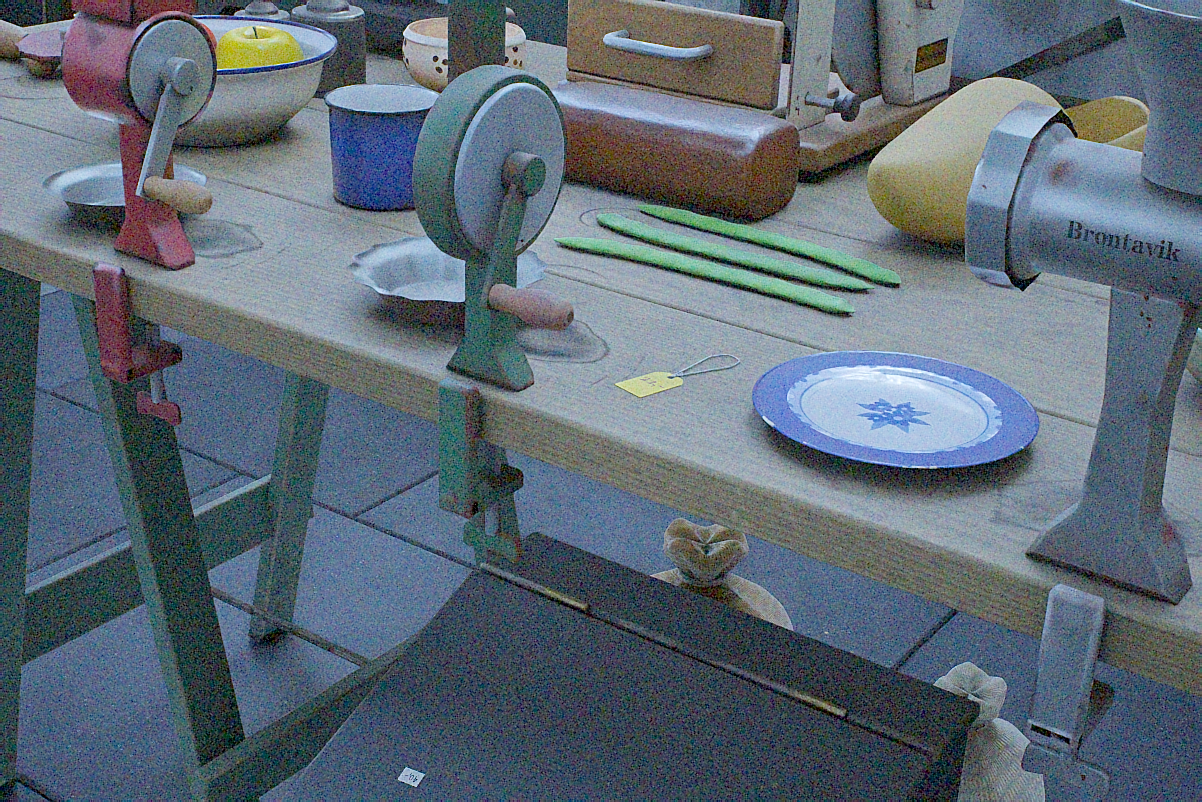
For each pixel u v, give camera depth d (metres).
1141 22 0.618
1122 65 2.835
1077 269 0.682
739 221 1.191
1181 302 0.666
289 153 1.309
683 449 0.838
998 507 0.792
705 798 1.200
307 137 1.355
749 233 1.147
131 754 1.828
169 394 2.717
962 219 1.103
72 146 1.304
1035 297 1.067
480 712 1.297
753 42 1.271
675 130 1.187
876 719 1.226
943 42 1.399
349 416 2.666
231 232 1.125
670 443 0.844
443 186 0.821
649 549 2.299
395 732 1.299
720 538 1.599
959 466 0.801
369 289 1.033
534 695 1.298
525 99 0.849
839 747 1.208
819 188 1.276
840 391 0.894
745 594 1.620
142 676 1.967
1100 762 1.883
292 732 1.498
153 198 0.992
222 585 2.166
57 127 1.354
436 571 2.221
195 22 1.010
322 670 1.993
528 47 1.708
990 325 1.017
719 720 1.246
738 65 1.285
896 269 1.107
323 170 1.270
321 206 1.188
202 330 1.019
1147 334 0.678
